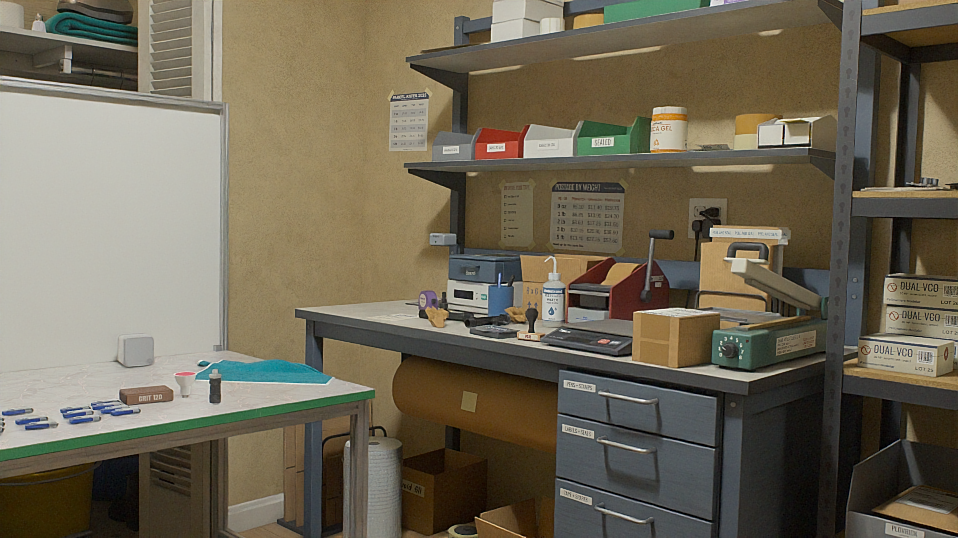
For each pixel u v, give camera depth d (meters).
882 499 1.921
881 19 1.662
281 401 1.884
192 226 2.463
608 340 1.847
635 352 1.758
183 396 1.898
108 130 2.279
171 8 2.709
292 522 3.154
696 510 1.658
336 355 3.385
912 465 1.984
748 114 2.072
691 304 2.423
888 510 1.786
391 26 3.277
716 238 2.145
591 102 2.641
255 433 3.136
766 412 1.778
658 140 2.144
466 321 2.211
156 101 2.347
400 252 3.280
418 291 3.216
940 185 1.969
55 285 2.209
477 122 2.979
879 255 2.067
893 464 1.966
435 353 2.191
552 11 2.525
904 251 2.007
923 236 1.998
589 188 2.655
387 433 3.366
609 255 2.612
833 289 1.738
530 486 2.860
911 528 1.666
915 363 1.680
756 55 2.267
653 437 1.721
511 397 2.122
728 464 1.629
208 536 2.715
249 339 3.093
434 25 3.113
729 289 2.068
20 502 2.858
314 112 3.238
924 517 1.739
